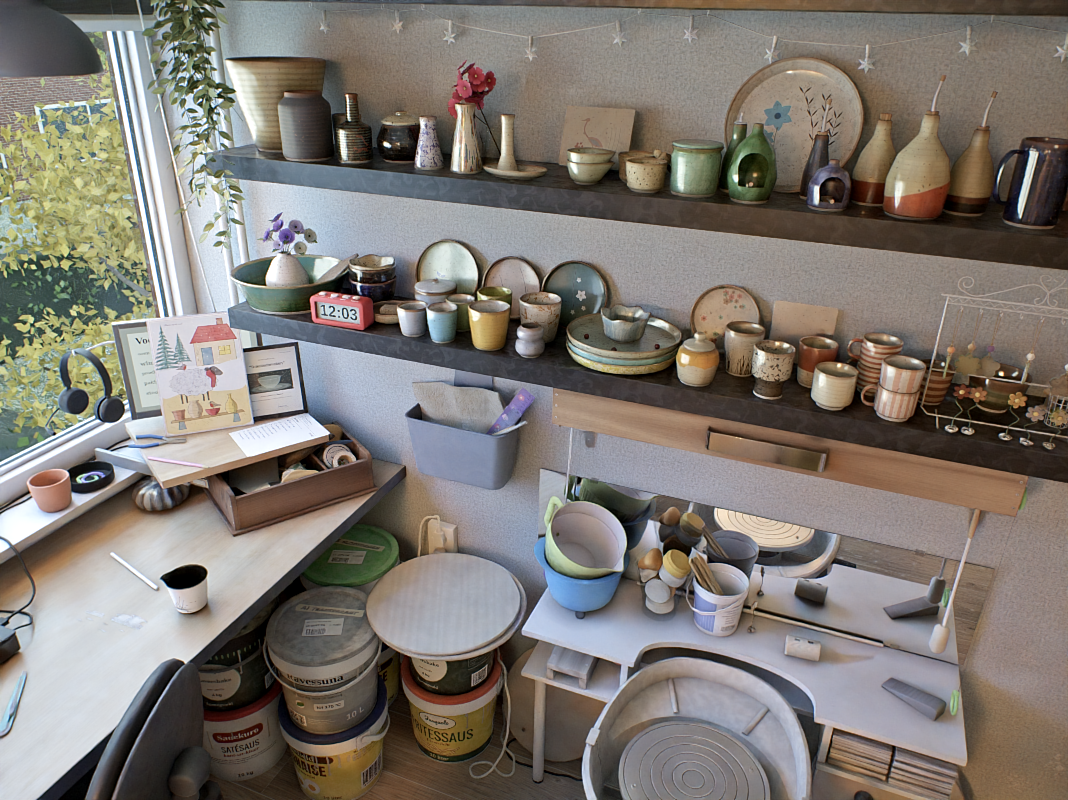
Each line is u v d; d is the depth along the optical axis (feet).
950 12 3.921
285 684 6.421
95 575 5.993
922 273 5.215
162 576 5.599
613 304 6.109
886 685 5.933
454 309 5.893
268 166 5.767
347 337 6.104
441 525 7.569
